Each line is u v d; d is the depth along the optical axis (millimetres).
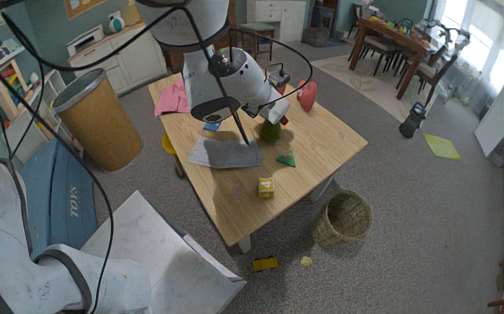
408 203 983
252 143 572
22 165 578
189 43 185
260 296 714
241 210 450
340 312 642
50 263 112
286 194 479
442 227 842
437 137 1413
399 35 1316
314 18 2689
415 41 1256
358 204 759
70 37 1054
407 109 1669
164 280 324
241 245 649
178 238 387
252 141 576
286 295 715
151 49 1572
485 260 545
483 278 455
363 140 607
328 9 2551
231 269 792
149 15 127
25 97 506
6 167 77
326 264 800
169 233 393
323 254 832
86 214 780
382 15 1953
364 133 1379
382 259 785
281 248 859
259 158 542
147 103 1621
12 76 350
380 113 1573
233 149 539
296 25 2355
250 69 295
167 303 293
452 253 707
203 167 528
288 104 399
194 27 126
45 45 832
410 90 2004
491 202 864
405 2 2258
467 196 962
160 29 146
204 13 143
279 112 401
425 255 752
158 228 398
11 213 65
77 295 126
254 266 778
